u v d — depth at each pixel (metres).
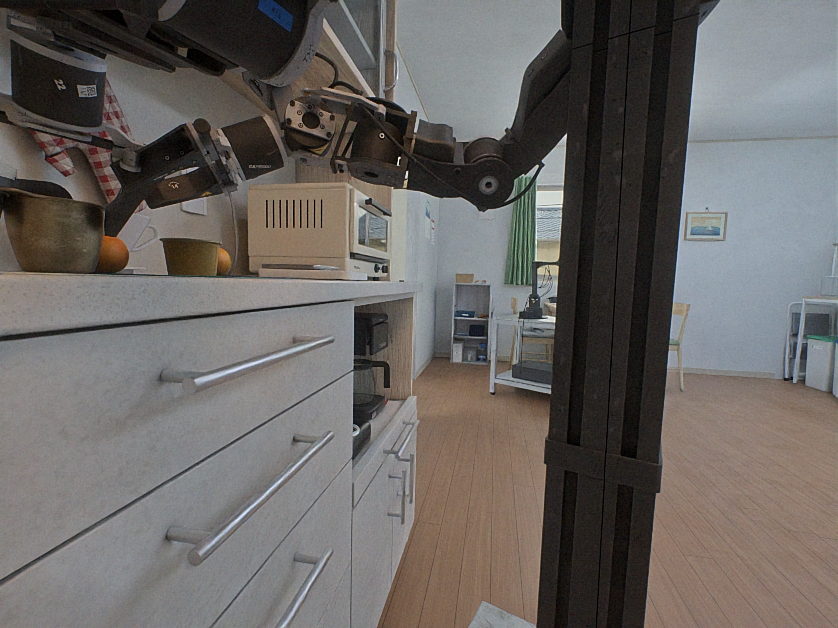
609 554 0.231
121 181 0.363
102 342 0.241
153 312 0.267
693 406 2.960
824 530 1.460
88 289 0.224
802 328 3.732
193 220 0.866
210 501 0.342
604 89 0.224
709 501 1.638
